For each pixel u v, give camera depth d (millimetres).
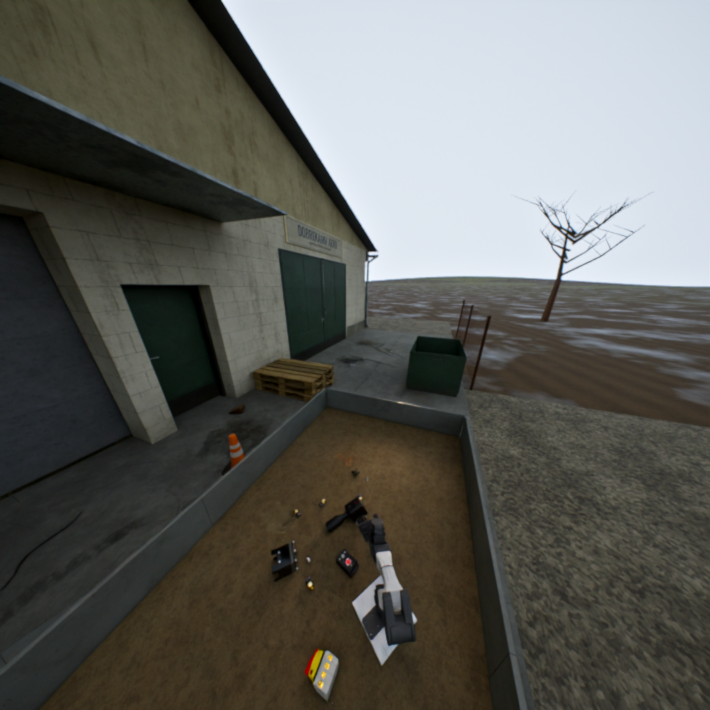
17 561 1468
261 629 889
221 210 2427
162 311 2731
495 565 901
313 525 1276
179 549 1094
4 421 1862
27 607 1262
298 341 5001
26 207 1567
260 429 2833
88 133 1195
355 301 8032
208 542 1186
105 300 2009
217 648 842
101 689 754
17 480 1975
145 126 2081
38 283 1895
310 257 4961
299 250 4536
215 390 3590
